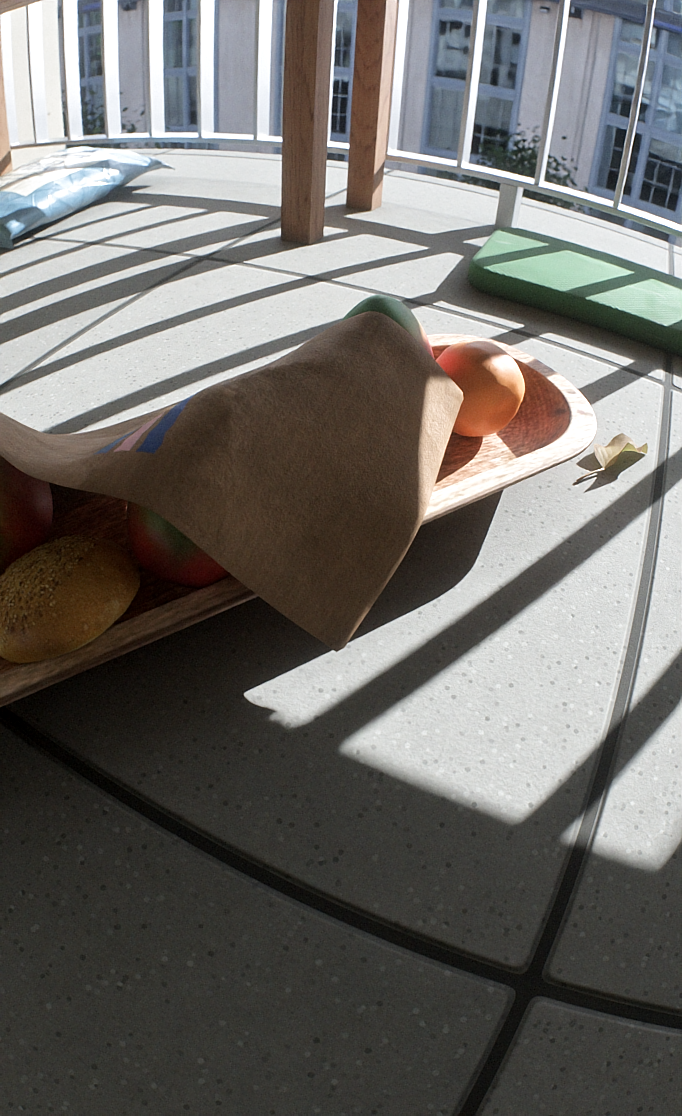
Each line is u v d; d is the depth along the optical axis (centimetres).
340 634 28.9
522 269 60.6
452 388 33.7
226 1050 18.0
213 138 85.0
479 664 31.0
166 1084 16.6
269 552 26.4
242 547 25.4
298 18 49.0
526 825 25.2
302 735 28.0
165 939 21.0
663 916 21.8
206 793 25.7
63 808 24.4
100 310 56.0
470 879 23.5
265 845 24.3
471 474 36.9
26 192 70.5
